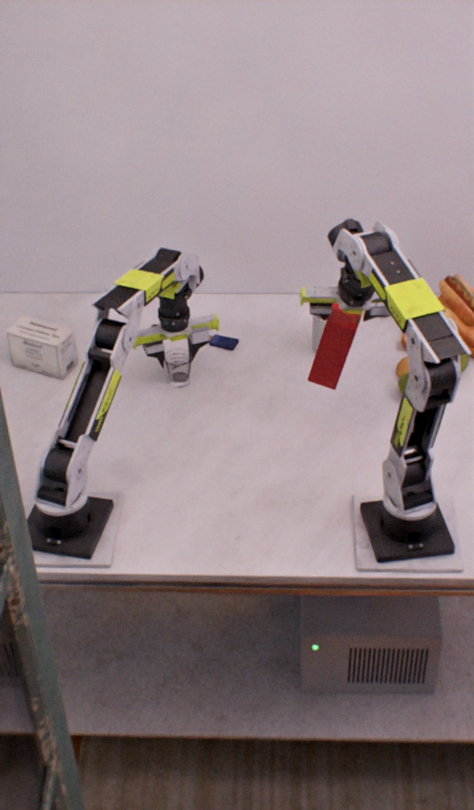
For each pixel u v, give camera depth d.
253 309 2.654
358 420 2.338
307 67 2.341
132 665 2.572
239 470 2.229
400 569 2.010
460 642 2.602
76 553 2.038
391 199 2.531
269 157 2.476
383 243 1.876
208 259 2.650
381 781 2.581
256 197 2.541
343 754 2.639
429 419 1.932
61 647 2.615
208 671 2.555
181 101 2.400
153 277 2.156
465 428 2.311
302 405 2.379
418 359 1.770
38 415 2.372
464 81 2.346
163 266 2.211
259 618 2.670
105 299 2.069
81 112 2.424
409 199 2.529
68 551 2.039
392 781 2.581
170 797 2.561
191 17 2.282
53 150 2.485
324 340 2.121
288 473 2.219
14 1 2.274
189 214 2.575
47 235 2.624
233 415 2.359
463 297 2.471
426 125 2.413
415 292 1.812
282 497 2.168
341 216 2.563
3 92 2.401
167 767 2.622
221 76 2.361
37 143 2.475
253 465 2.239
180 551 2.065
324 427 2.323
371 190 2.518
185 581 2.034
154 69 2.356
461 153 2.452
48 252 2.654
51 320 2.637
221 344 2.534
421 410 1.820
